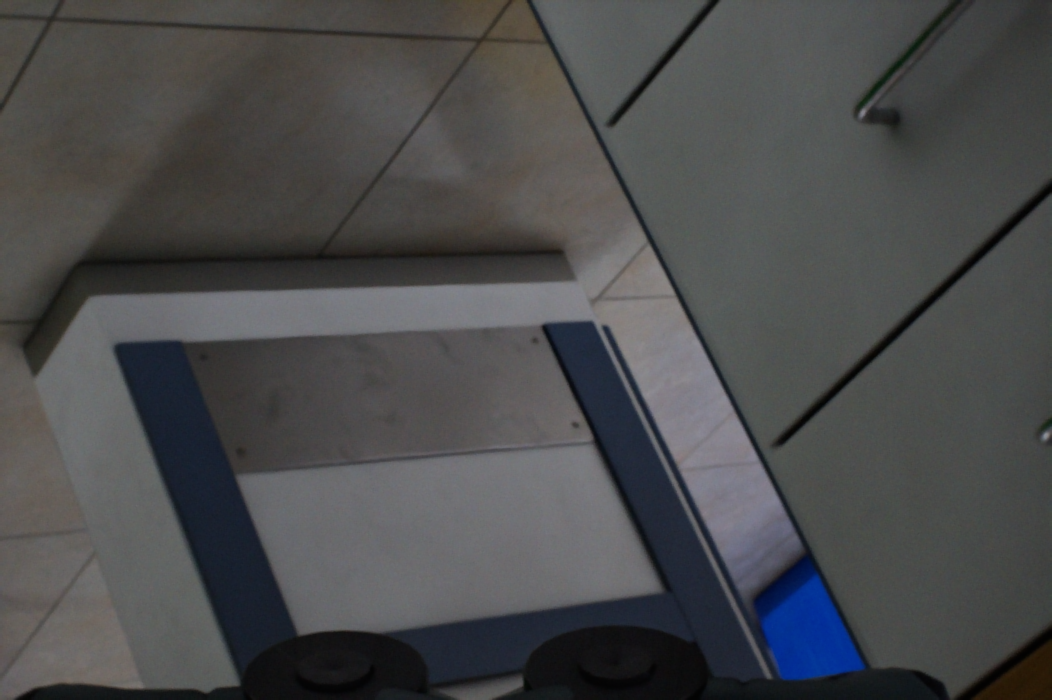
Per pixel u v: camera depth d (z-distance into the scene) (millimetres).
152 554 2233
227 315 2381
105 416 2290
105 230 2291
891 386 1481
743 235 1577
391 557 2306
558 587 2396
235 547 2205
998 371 1415
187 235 2358
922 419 1463
